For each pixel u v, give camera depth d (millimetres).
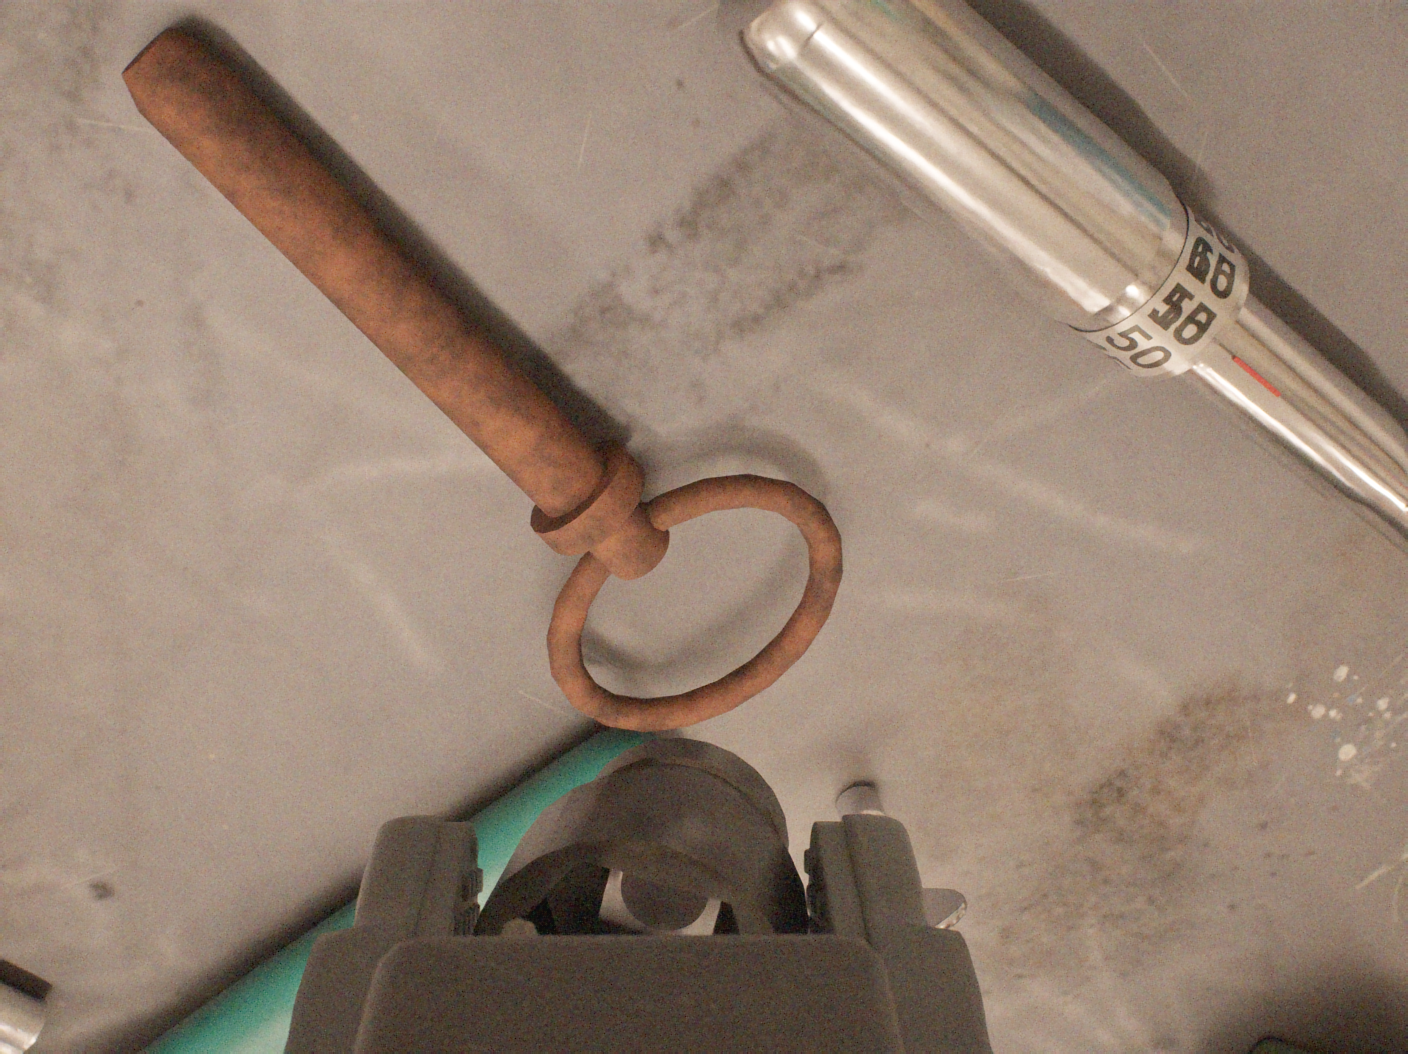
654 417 361
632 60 326
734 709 400
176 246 328
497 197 334
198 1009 400
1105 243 322
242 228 328
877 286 356
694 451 367
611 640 385
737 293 351
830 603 371
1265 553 404
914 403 370
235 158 306
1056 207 316
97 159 318
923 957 176
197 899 399
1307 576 409
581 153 332
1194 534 398
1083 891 445
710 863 180
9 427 339
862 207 347
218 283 332
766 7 293
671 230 343
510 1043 101
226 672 373
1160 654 413
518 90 325
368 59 317
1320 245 368
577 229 339
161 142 318
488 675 384
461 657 381
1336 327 379
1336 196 364
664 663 390
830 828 203
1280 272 370
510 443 338
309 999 169
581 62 324
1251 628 414
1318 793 442
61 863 388
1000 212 316
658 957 110
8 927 394
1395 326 381
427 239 335
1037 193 314
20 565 353
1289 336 353
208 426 346
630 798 190
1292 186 361
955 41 301
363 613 371
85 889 393
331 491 357
